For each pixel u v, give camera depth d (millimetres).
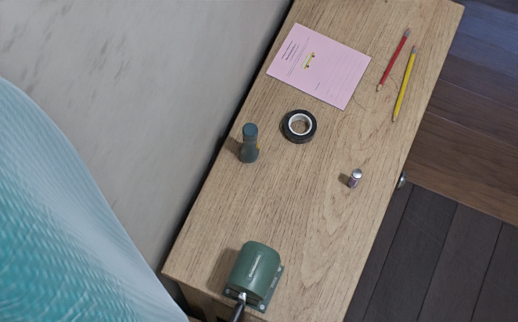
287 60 1095
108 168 629
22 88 418
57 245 300
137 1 536
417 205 1830
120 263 455
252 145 976
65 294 300
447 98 2379
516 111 2364
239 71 1013
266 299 959
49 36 424
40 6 400
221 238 993
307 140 1037
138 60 591
